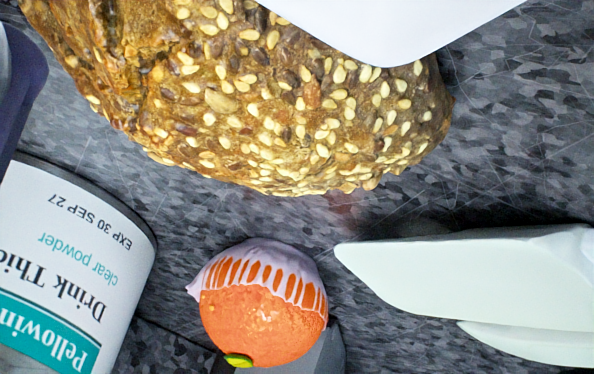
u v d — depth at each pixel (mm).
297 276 458
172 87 296
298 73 292
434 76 312
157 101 300
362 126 306
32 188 467
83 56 317
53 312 459
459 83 332
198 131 307
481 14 211
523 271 389
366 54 235
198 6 280
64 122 437
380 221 426
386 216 421
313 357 508
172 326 615
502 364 513
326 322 473
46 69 59
